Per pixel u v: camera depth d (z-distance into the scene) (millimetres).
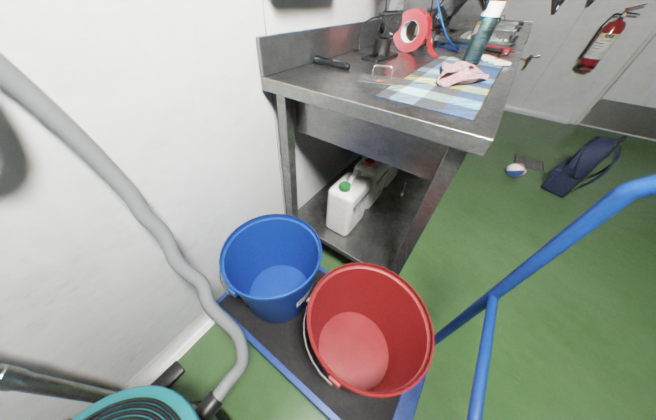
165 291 768
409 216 1202
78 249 513
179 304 848
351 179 969
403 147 648
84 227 505
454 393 849
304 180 1213
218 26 551
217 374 871
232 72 630
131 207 477
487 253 1311
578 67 2327
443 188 588
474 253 1308
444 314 1056
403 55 988
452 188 1735
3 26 324
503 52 1053
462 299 1110
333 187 976
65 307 542
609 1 2105
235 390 838
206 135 647
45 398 595
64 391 524
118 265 602
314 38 799
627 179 1887
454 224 1467
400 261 841
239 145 758
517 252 1322
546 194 1715
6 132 365
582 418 809
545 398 846
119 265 604
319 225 1139
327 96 603
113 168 438
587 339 996
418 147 623
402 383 531
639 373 911
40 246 458
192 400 814
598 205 341
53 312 526
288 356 773
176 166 615
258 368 888
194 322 962
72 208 473
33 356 531
